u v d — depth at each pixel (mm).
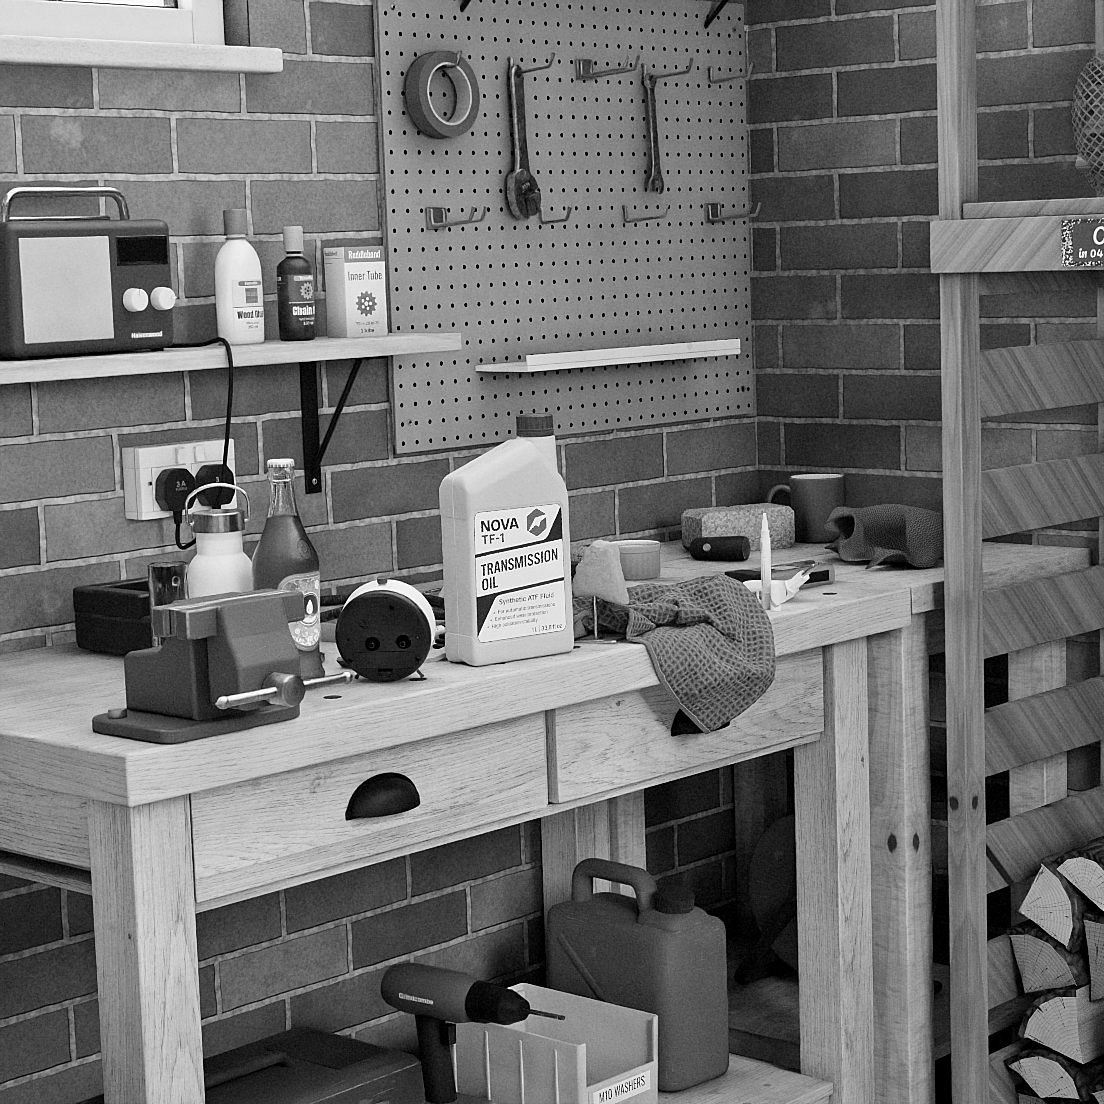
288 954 3189
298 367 3143
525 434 2669
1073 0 3387
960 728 3131
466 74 3252
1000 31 3470
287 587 2499
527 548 2656
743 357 3773
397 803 2520
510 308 3390
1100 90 3066
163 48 2917
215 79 3017
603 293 3529
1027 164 3465
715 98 3688
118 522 2948
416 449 3273
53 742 2302
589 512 3569
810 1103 3134
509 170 3372
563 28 3435
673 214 3632
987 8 3480
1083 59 3387
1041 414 3495
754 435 3842
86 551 2916
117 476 2943
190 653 2292
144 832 2302
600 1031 3130
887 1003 3254
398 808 2520
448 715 2526
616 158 3532
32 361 2642
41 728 2365
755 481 3850
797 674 3053
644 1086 3048
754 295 3819
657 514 3681
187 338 3008
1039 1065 3213
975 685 3137
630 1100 3033
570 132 3458
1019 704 3228
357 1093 2697
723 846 3845
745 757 3008
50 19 2887
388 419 3264
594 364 3377
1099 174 3079
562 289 3465
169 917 2330
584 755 2769
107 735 2319
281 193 3105
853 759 3132
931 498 3638
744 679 2813
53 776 2307
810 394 3768
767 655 2834
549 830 3465
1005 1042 3658
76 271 2711
